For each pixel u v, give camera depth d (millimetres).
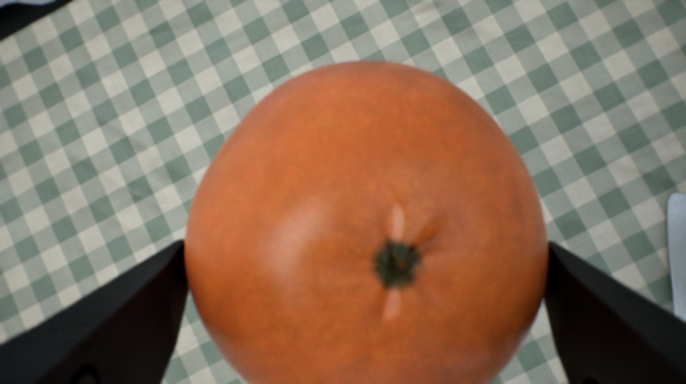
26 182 437
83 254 427
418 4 415
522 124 400
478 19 409
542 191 394
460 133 102
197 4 434
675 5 395
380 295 97
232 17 430
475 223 99
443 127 101
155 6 437
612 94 395
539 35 404
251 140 106
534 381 384
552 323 118
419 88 106
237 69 426
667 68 392
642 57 395
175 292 118
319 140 98
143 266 112
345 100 102
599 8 401
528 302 106
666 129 389
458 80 407
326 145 98
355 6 420
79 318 93
